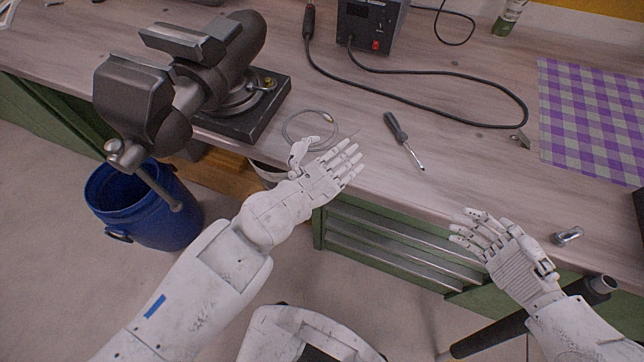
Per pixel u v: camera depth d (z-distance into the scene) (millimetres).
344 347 983
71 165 1728
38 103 1198
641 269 584
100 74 483
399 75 904
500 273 433
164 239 1247
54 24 1037
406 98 848
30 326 1265
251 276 338
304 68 918
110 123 513
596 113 822
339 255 1450
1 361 1194
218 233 338
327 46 983
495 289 941
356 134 771
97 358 255
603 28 992
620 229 631
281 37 1008
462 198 668
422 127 787
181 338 279
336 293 1352
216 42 570
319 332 1006
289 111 814
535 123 799
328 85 875
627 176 706
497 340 840
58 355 1208
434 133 775
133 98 473
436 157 732
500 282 431
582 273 605
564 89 876
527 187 686
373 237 984
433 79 895
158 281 1373
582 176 705
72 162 1740
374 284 1376
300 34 1019
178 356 275
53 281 1368
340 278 1389
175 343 275
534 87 880
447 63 939
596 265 587
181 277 303
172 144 554
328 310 1312
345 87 871
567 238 582
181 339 279
